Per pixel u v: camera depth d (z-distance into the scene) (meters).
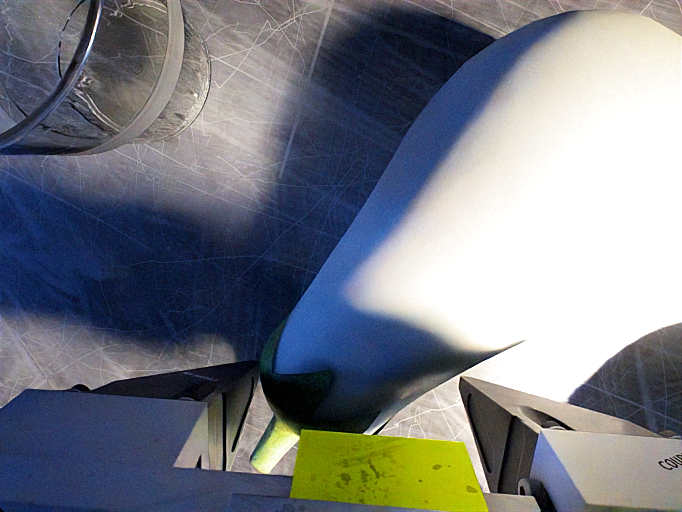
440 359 0.120
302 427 0.135
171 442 0.085
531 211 0.094
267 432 0.157
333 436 0.074
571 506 0.082
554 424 0.104
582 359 0.173
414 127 0.121
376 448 0.071
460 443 0.074
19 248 0.188
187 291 0.184
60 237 0.185
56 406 0.094
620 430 0.104
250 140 0.172
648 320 0.169
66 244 0.185
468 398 0.150
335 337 0.127
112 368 0.192
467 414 0.149
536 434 0.098
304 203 0.174
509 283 0.102
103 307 0.188
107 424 0.089
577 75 0.091
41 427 0.087
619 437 0.095
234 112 0.171
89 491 0.072
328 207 0.173
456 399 0.180
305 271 0.178
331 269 0.134
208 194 0.177
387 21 0.161
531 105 0.093
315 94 0.167
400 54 0.162
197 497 0.072
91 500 0.070
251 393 0.151
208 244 0.180
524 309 0.106
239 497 0.060
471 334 0.113
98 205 0.182
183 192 0.177
